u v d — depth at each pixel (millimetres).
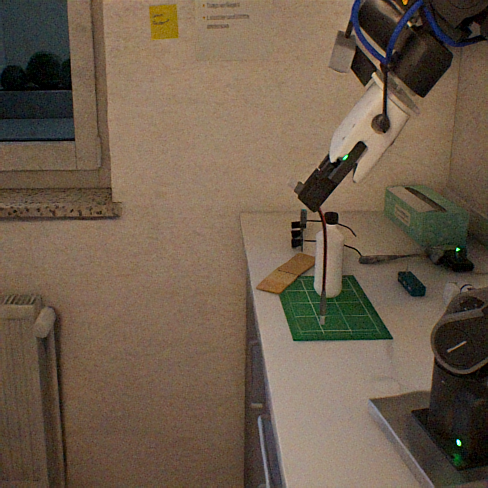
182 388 1741
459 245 1217
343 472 685
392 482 669
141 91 1528
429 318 1026
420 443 701
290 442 734
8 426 1677
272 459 989
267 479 797
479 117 1386
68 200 1619
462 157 1480
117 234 1627
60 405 1766
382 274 1201
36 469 1712
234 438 1778
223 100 1528
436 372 700
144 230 1622
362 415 781
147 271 1652
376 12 656
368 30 675
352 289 1130
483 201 1369
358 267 1236
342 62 645
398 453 710
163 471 1814
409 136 1538
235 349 1704
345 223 1496
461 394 672
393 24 647
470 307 679
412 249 1325
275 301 1095
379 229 1451
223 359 1713
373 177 1567
